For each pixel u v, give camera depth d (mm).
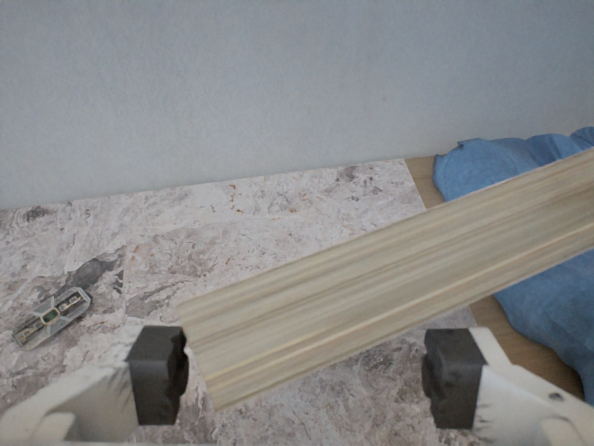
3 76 299
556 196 116
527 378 98
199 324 95
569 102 393
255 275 100
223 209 375
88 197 388
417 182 390
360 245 105
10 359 299
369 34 319
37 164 355
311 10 300
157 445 73
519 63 355
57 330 304
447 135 400
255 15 297
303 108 356
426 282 104
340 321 98
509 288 302
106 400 101
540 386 96
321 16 304
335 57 328
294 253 347
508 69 358
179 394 116
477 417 107
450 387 106
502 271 107
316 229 360
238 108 347
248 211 373
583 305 257
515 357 294
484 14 320
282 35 309
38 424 86
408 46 330
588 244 112
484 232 110
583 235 113
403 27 319
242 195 384
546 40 344
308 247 350
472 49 340
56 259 348
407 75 348
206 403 280
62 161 357
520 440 97
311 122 367
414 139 397
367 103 362
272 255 346
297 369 94
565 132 419
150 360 106
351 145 391
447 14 316
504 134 409
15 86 306
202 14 291
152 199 383
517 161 353
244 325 96
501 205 113
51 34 285
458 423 109
